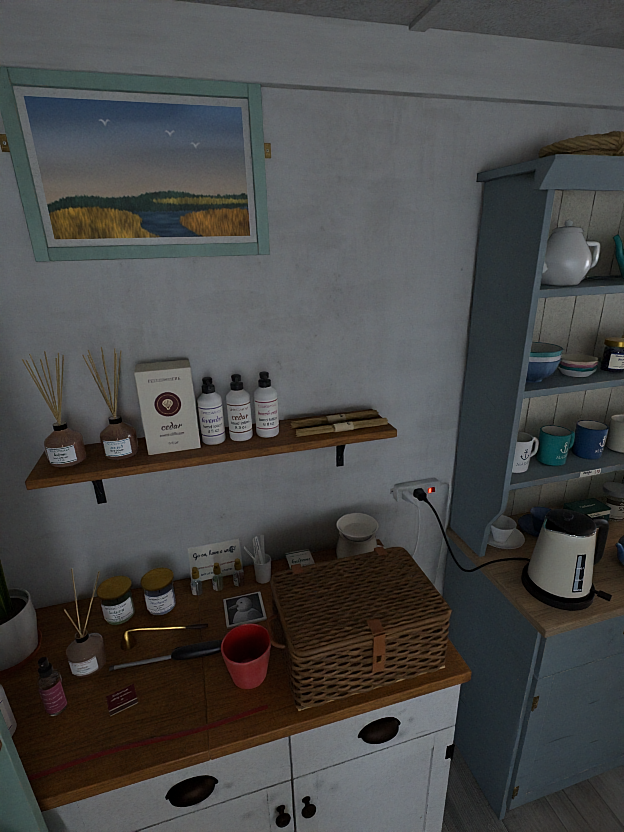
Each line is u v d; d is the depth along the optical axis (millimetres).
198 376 1144
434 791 1170
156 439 1046
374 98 1037
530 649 1210
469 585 1464
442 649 990
